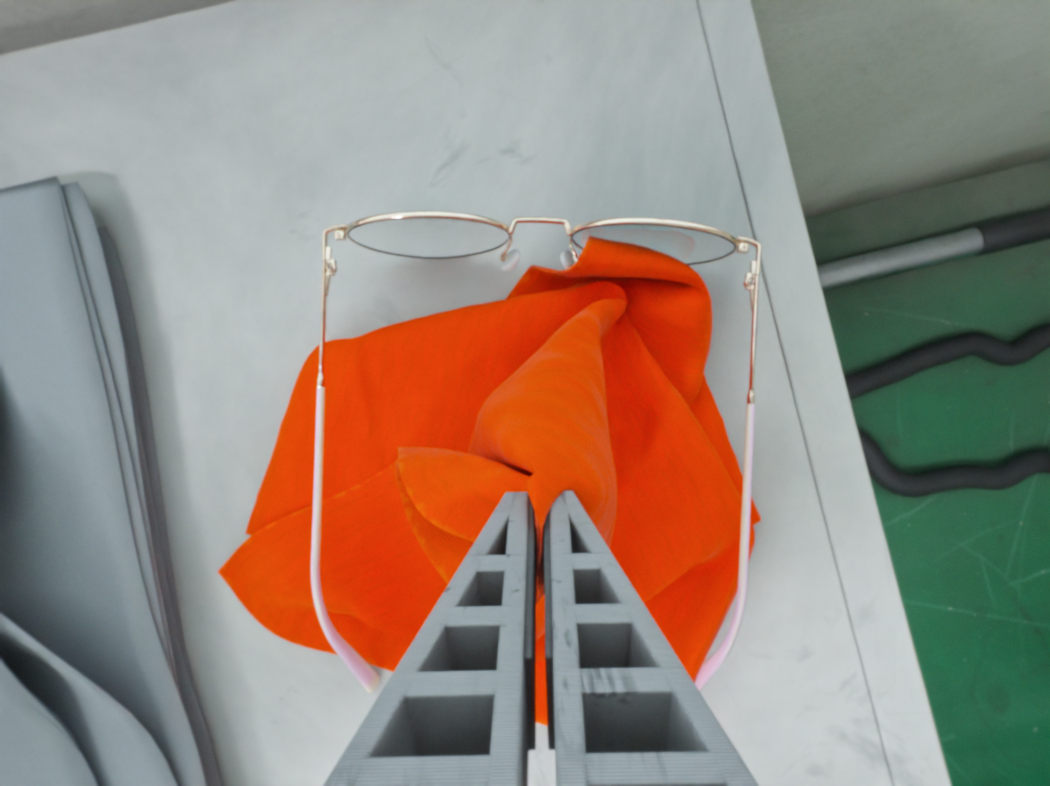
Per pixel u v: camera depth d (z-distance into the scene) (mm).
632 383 228
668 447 222
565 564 103
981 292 990
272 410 245
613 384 230
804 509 239
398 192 247
